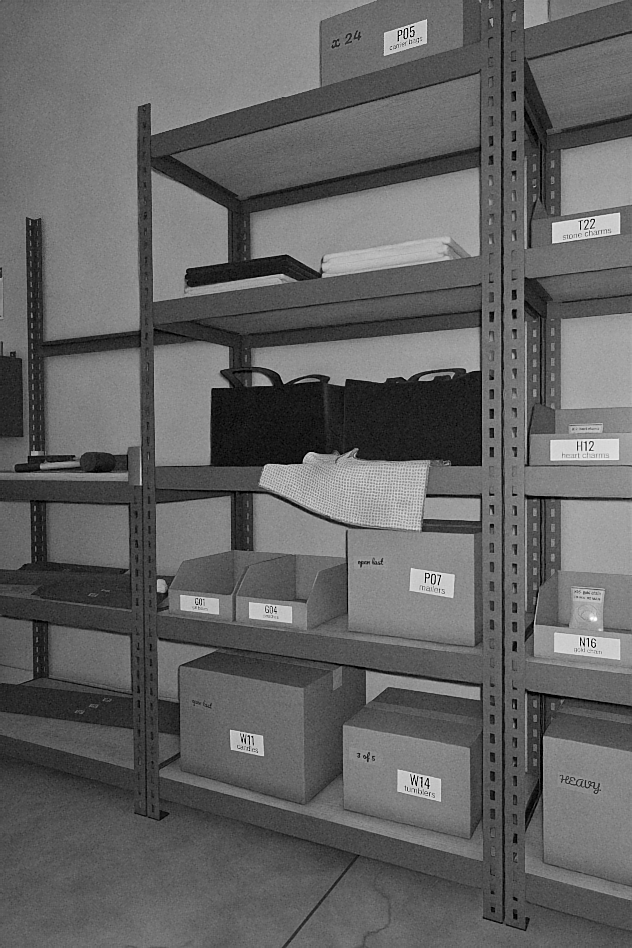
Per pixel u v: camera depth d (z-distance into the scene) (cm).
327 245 204.8
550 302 173.6
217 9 220.9
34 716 222.3
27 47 260.8
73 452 254.6
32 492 198.1
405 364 194.4
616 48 136.8
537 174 175.5
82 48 248.0
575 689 131.2
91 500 187.6
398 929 137.1
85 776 191.0
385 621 156.4
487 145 136.2
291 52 208.9
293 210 209.8
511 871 137.2
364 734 159.1
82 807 186.1
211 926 138.4
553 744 138.5
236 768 173.6
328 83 160.3
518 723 135.9
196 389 228.1
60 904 145.6
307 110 154.6
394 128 169.4
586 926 137.6
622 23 124.9
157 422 236.0
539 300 165.6
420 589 152.0
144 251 176.7
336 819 157.6
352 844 153.6
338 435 181.6
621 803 132.5
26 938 135.3
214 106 222.3
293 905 144.7
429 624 151.3
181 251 229.7
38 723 216.4
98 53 244.5
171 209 231.2
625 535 169.3
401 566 154.2
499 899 138.4
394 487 146.8
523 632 135.1
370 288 148.6
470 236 185.2
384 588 156.4
